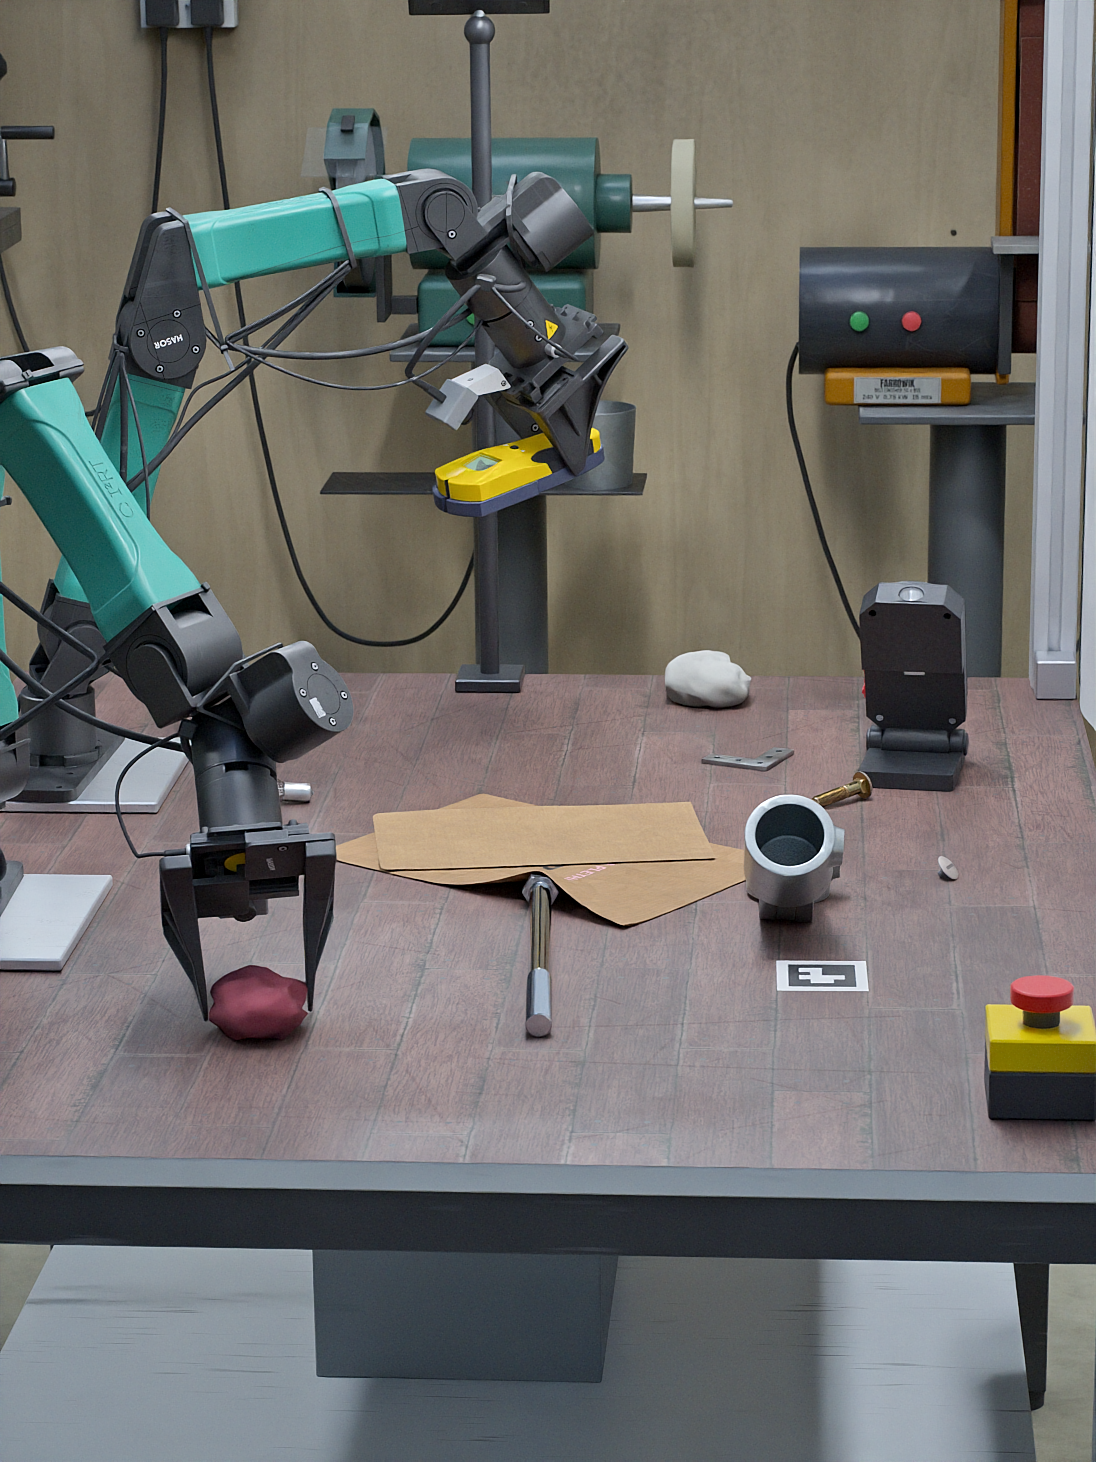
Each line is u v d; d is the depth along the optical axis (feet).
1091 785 10.019
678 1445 9.704
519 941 8.801
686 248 14.121
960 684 10.084
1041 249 10.673
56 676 9.978
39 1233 7.605
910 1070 7.935
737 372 15.244
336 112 14.238
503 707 10.880
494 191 14.071
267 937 8.852
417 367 15.339
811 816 8.714
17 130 13.784
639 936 8.826
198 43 15.045
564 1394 10.006
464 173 14.093
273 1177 7.498
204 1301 10.622
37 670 10.180
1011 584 15.398
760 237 15.087
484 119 10.655
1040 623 10.961
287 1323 10.470
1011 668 15.495
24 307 15.395
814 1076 7.907
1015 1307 10.517
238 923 8.957
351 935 8.859
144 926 8.943
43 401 8.382
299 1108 7.760
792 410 14.430
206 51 14.891
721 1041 8.122
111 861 9.456
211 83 14.913
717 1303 10.567
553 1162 7.454
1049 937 8.783
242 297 15.314
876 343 13.969
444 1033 8.192
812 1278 10.728
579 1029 8.207
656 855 9.414
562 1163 7.448
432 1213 7.529
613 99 14.981
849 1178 7.406
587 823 9.703
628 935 8.834
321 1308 10.071
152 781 10.046
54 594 10.116
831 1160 7.447
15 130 13.784
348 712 8.266
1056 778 10.089
